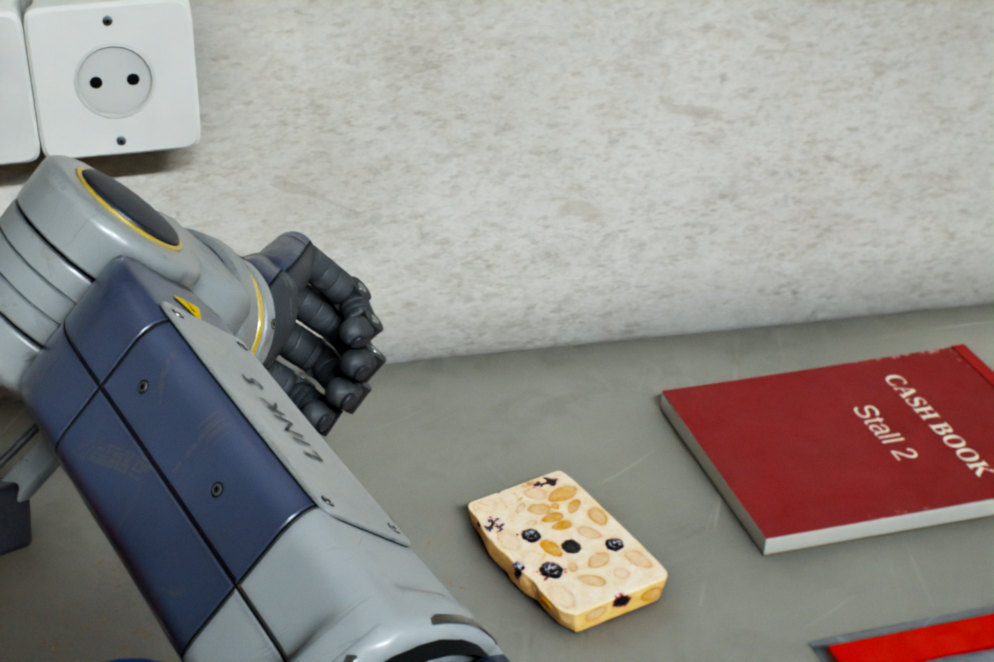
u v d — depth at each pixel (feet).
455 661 1.158
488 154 2.770
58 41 2.414
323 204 2.794
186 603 1.236
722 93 2.749
